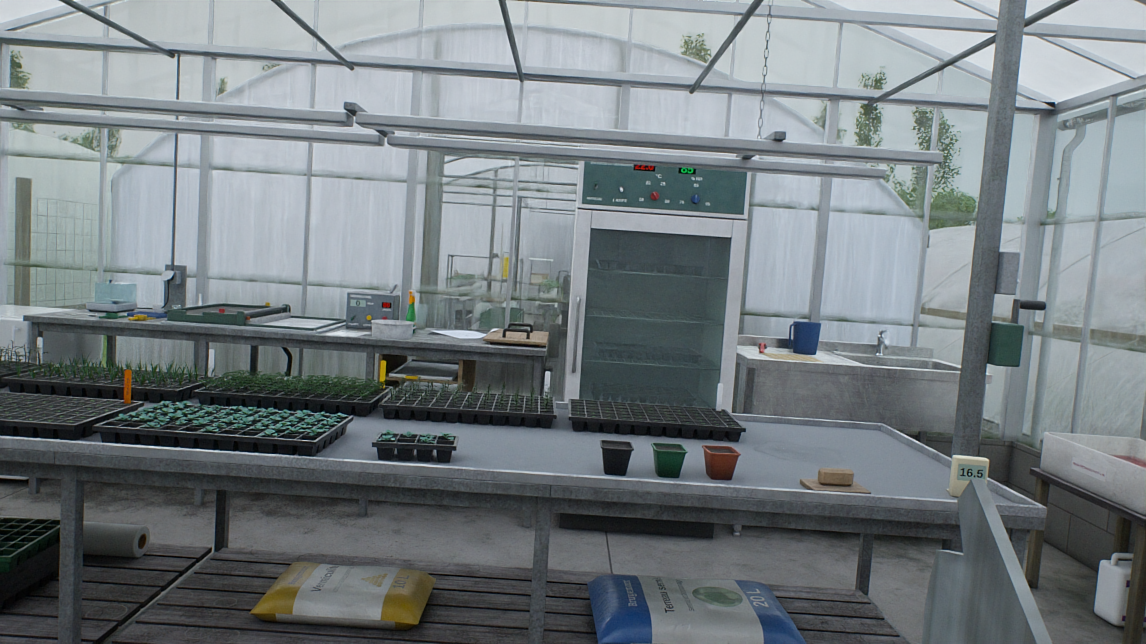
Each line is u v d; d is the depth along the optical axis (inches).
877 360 166.14
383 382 99.17
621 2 117.09
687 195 139.48
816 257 169.34
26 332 146.95
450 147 88.73
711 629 80.86
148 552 98.65
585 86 220.37
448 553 130.97
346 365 226.58
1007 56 82.33
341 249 224.06
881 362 166.15
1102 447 132.24
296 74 220.39
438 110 221.01
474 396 97.68
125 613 82.52
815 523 69.66
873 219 222.90
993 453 172.39
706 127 221.11
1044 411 245.15
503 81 220.34
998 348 83.14
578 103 220.73
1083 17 131.52
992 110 83.71
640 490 68.14
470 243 542.07
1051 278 166.91
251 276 224.73
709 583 90.72
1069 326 259.80
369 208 223.15
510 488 68.15
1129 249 284.92
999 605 5.06
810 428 100.98
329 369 226.69
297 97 220.87
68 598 70.25
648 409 96.58
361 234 223.72
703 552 139.44
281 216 223.41
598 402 99.08
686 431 89.44
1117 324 245.16
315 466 68.06
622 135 75.33
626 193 139.49
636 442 86.26
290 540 131.98
